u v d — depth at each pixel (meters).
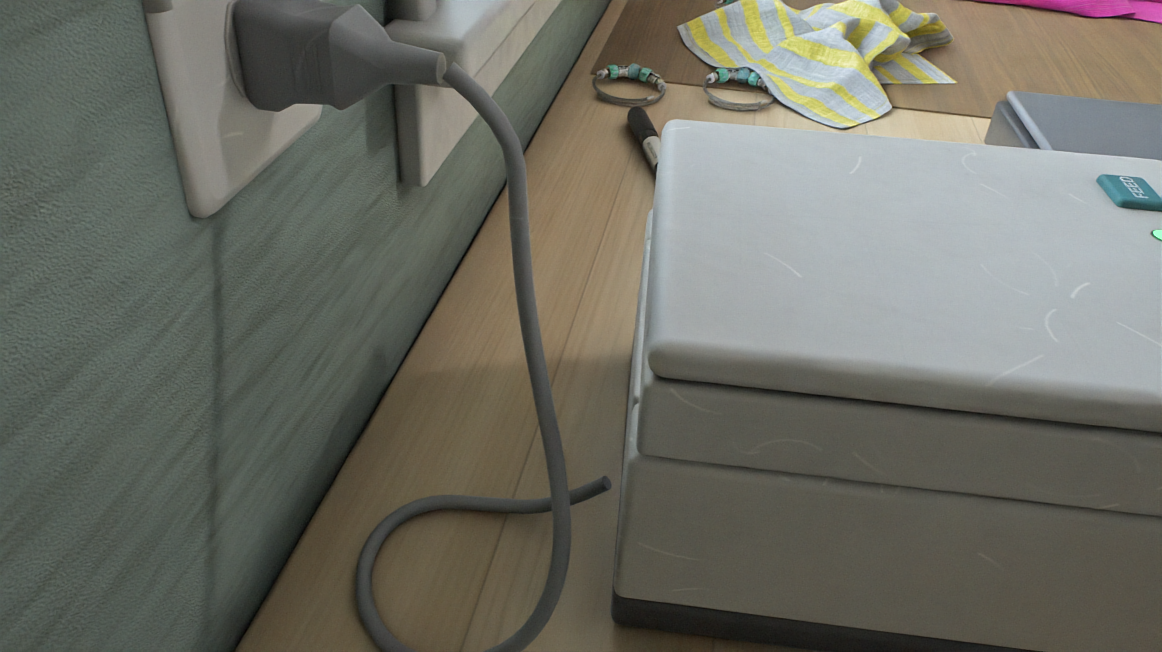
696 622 0.330
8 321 0.199
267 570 0.353
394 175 0.422
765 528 0.299
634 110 0.720
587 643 0.337
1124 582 0.293
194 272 0.269
